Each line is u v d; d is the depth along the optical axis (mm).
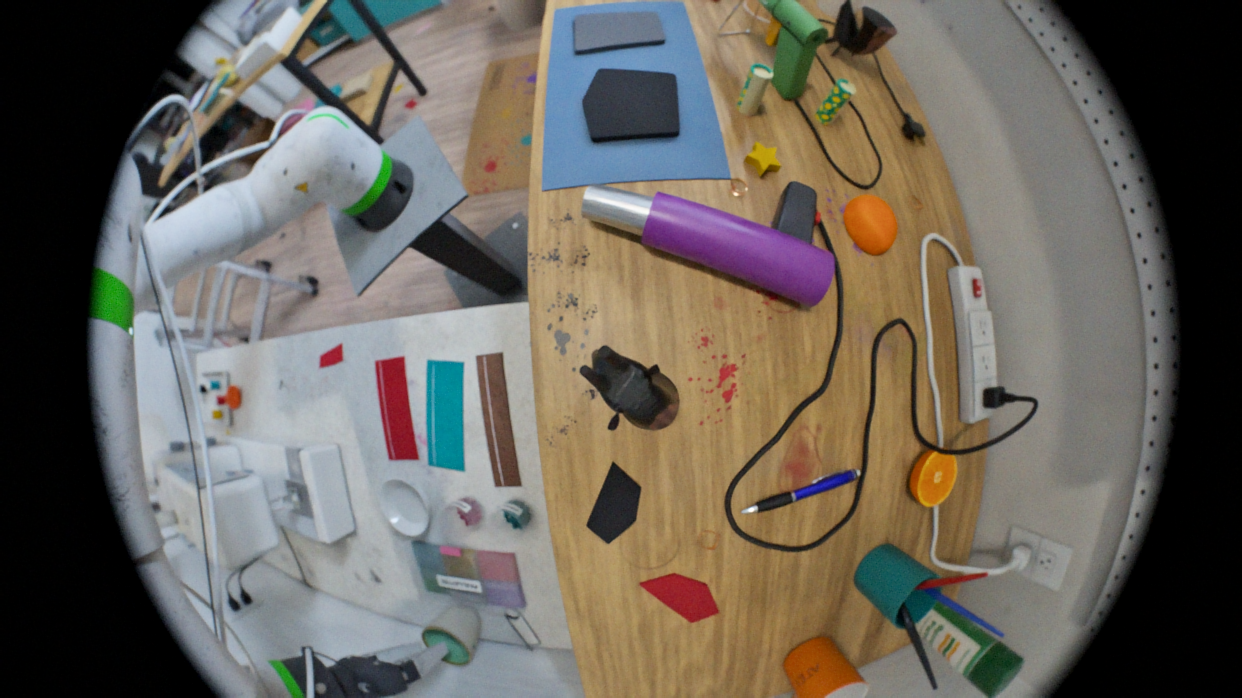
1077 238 148
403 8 1196
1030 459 229
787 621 294
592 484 307
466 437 458
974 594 262
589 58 336
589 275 319
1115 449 97
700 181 325
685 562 301
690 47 337
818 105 333
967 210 324
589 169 324
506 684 343
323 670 146
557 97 332
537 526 450
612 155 325
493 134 1274
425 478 454
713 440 309
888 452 306
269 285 957
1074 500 142
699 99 330
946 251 320
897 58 347
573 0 349
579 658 293
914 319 315
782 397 311
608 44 329
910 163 328
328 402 462
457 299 1231
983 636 164
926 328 311
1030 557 182
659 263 320
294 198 321
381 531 447
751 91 290
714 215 270
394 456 453
